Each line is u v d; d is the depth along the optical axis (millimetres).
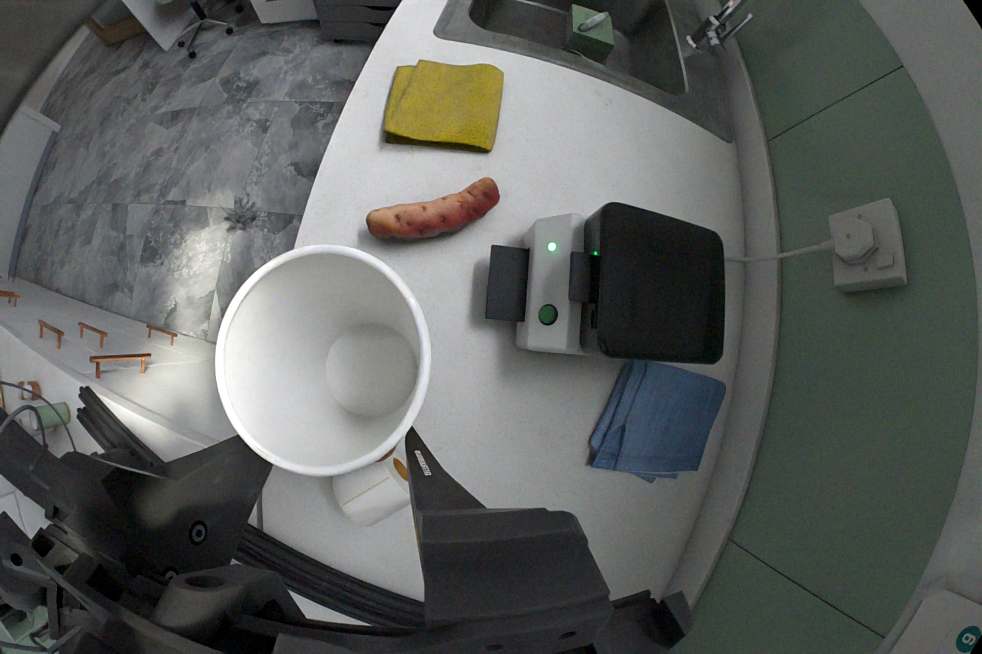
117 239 1035
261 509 310
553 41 526
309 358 158
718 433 361
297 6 995
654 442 338
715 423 360
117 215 1032
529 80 339
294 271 108
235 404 92
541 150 338
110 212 1023
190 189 1097
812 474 213
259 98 1135
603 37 486
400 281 100
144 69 1012
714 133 370
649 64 468
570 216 258
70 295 975
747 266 364
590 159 345
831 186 219
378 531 312
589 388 339
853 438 175
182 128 1081
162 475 59
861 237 160
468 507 69
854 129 163
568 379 337
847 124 171
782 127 283
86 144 959
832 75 166
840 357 211
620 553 343
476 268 328
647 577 349
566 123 343
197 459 72
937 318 93
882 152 133
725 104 375
